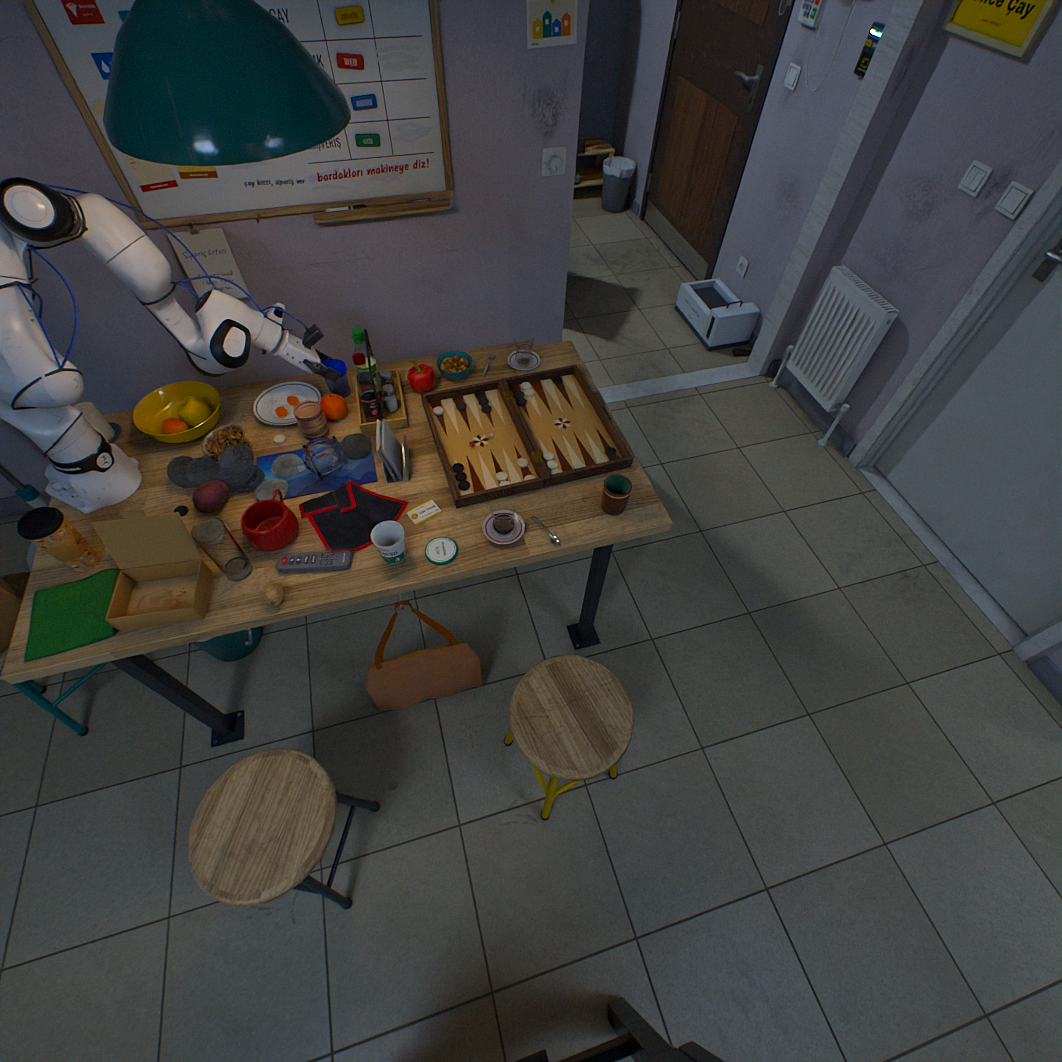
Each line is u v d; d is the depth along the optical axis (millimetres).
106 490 1335
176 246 1650
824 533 2303
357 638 1975
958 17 1731
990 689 1914
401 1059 1327
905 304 2129
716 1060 776
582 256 3620
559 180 1857
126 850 1571
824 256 2424
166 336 1896
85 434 1244
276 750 1306
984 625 2062
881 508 2391
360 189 1701
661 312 3252
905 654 1985
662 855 1593
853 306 2250
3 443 2034
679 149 3323
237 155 726
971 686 1919
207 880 1148
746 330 2989
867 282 2271
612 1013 1326
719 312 2891
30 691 1563
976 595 2139
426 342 2201
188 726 1779
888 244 2143
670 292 3384
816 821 1655
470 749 1756
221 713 1708
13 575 1572
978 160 1776
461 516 1364
